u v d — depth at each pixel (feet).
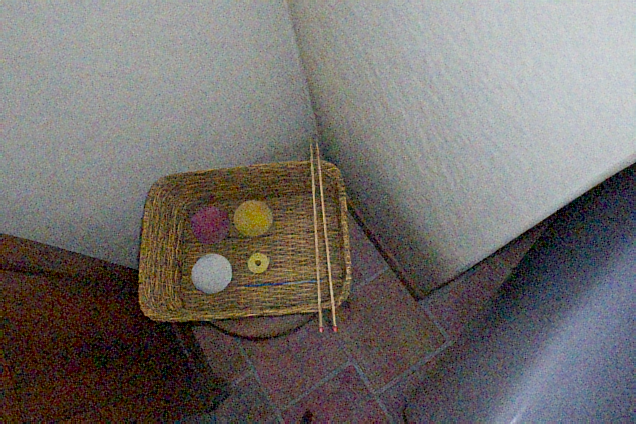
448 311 3.624
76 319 2.225
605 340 1.294
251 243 2.488
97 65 1.682
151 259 2.205
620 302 1.322
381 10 1.208
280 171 2.285
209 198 2.556
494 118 1.029
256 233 2.351
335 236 2.438
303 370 3.616
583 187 0.908
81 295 2.403
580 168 0.868
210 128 2.416
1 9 1.406
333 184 2.328
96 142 2.012
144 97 1.950
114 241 2.842
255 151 2.905
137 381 2.383
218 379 3.427
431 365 3.506
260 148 2.910
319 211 2.500
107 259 2.989
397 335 3.612
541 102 0.852
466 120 1.152
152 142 2.236
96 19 1.538
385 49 1.333
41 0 1.423
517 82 0.880
